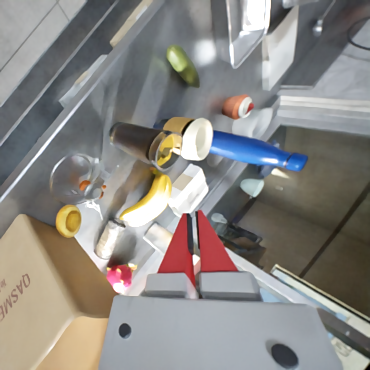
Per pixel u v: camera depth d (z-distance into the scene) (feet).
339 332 1.645
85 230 1.832
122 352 0.284
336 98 2.257
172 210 2.532
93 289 1.110
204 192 2.464
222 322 0.246
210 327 0.249
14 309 1.003
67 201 1.579
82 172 1.537
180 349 0.250
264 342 0.214
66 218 1.463
